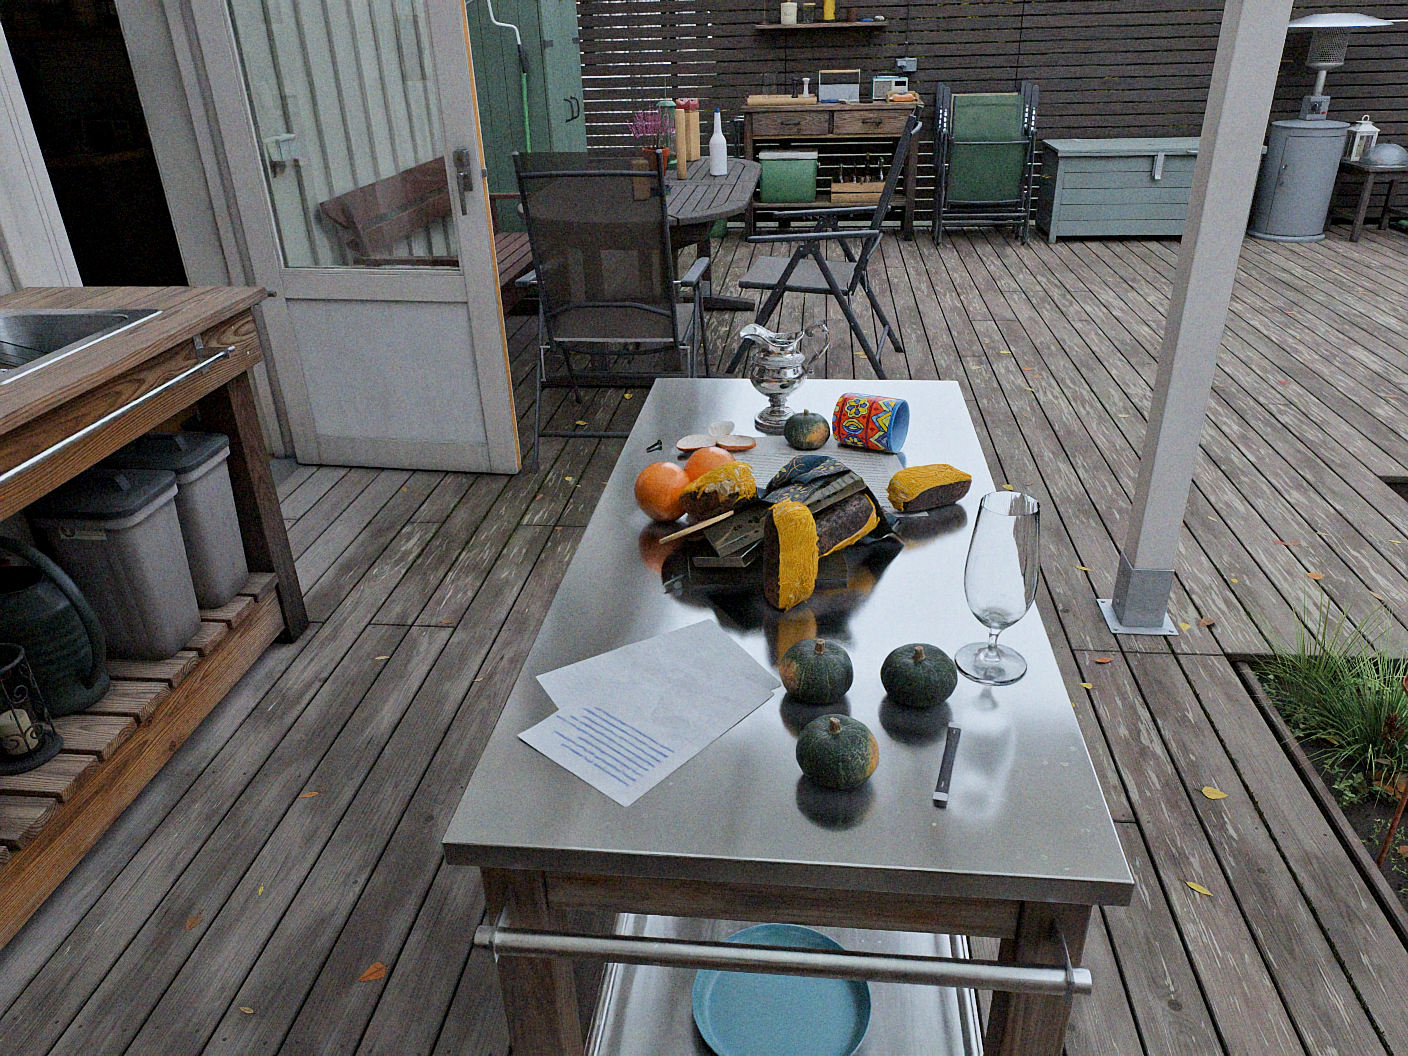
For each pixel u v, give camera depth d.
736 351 4.769
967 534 1.293
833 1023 1.332
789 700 0.992
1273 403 3.973
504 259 4.740
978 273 6.031
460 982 1.681
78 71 5.186
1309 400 3.993
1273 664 2.496
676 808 0.861
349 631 2.659
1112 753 2.153
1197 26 6.558
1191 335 2.229
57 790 1.806
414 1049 1.573
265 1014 1.635
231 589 2.386
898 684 0.957
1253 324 4.939
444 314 3.308
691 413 1.711
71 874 1.919
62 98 5.258
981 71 6.811
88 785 1.894
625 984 1.401
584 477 3.510
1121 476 3.402
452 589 2.842
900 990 1.381
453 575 2.913
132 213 5.063
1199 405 2.299
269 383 3.589
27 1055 1.581
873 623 1.112
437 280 3.246
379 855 1.944
